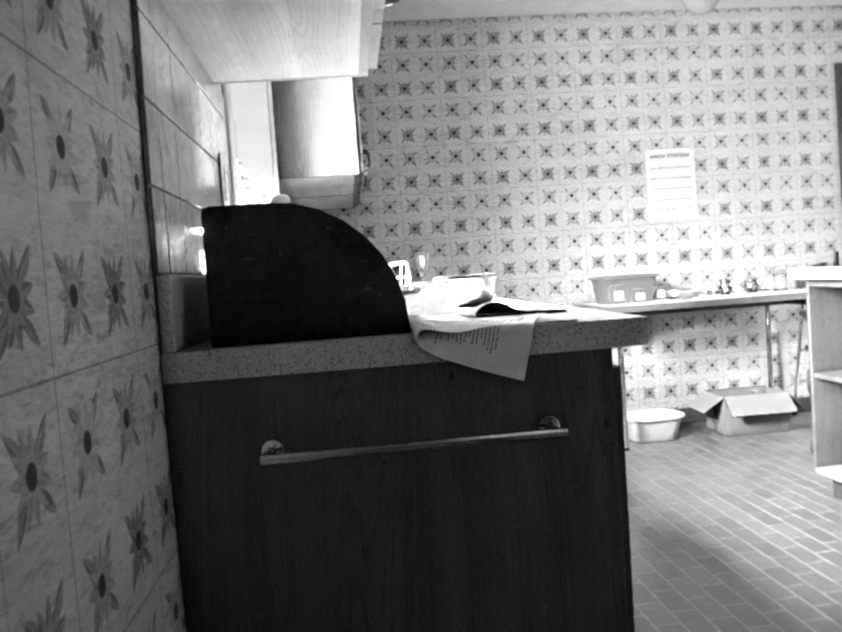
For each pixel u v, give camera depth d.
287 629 1.063
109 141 0.879
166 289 1.030
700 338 4.885
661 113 4.803
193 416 1.040
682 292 4.576
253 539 1.053
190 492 1.044
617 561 1.099
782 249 4.907
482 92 4.703
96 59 0.850
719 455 4.036
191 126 1.331
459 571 1.080
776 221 4.896
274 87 3.151
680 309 4.526
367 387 1.058
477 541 1.080
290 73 1.595
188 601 1.049
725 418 4.440
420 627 1.078
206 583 1.050
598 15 4.744
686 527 2.997
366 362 1.057
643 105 4.791
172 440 1.039
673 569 2.600
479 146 4.715
